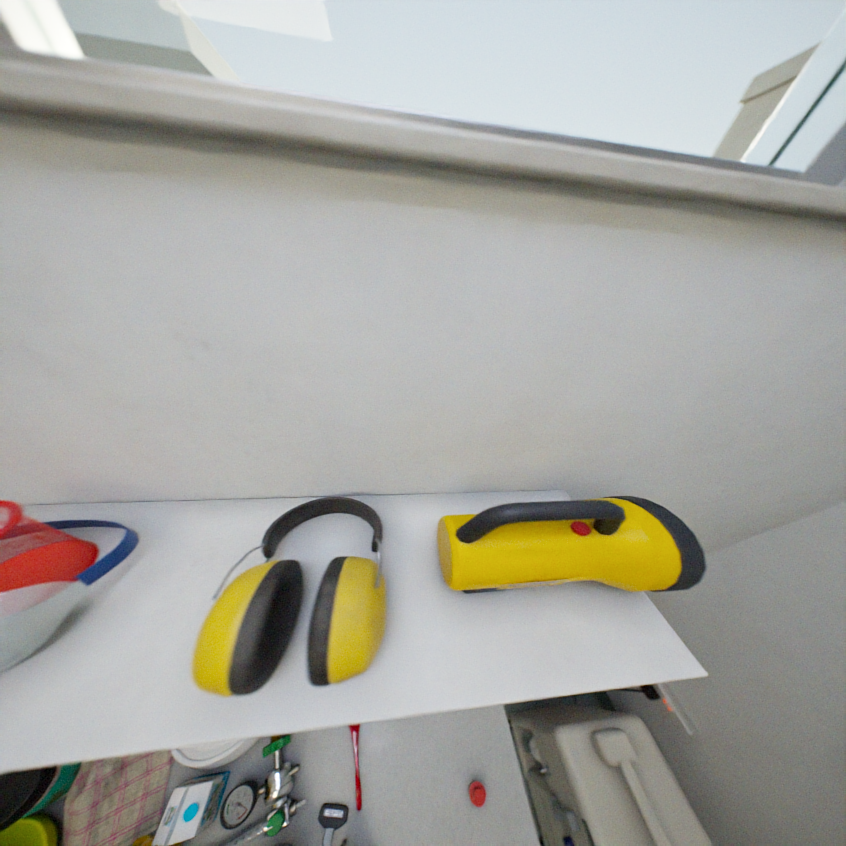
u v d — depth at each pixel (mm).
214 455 277
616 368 237
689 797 832
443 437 287
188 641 213
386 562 281
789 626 623
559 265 171
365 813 485
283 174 130
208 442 262
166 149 121
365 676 202
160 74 129
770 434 338
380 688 197
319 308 178
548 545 221
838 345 240
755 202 147
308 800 493
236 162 126
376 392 234
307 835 463
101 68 126
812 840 590
